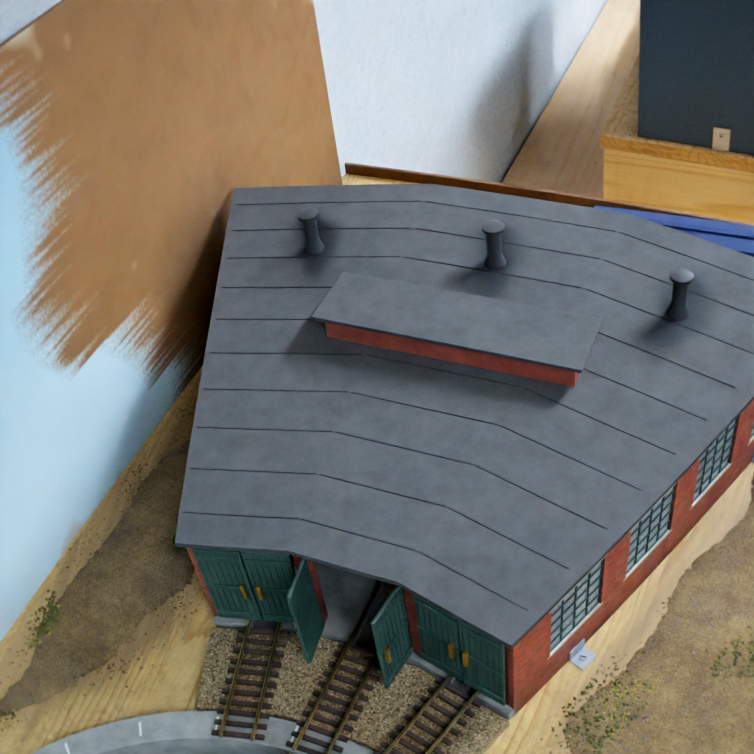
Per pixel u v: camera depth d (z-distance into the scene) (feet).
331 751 1.669
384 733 1.684
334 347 1.975
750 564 1.851
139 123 2.018
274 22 2.413
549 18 4.778
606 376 1.826
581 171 4.481
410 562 1.614
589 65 5.229
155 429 2.309
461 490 1.699
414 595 1.626
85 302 1.983
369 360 1.939
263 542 1.679
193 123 2.197
